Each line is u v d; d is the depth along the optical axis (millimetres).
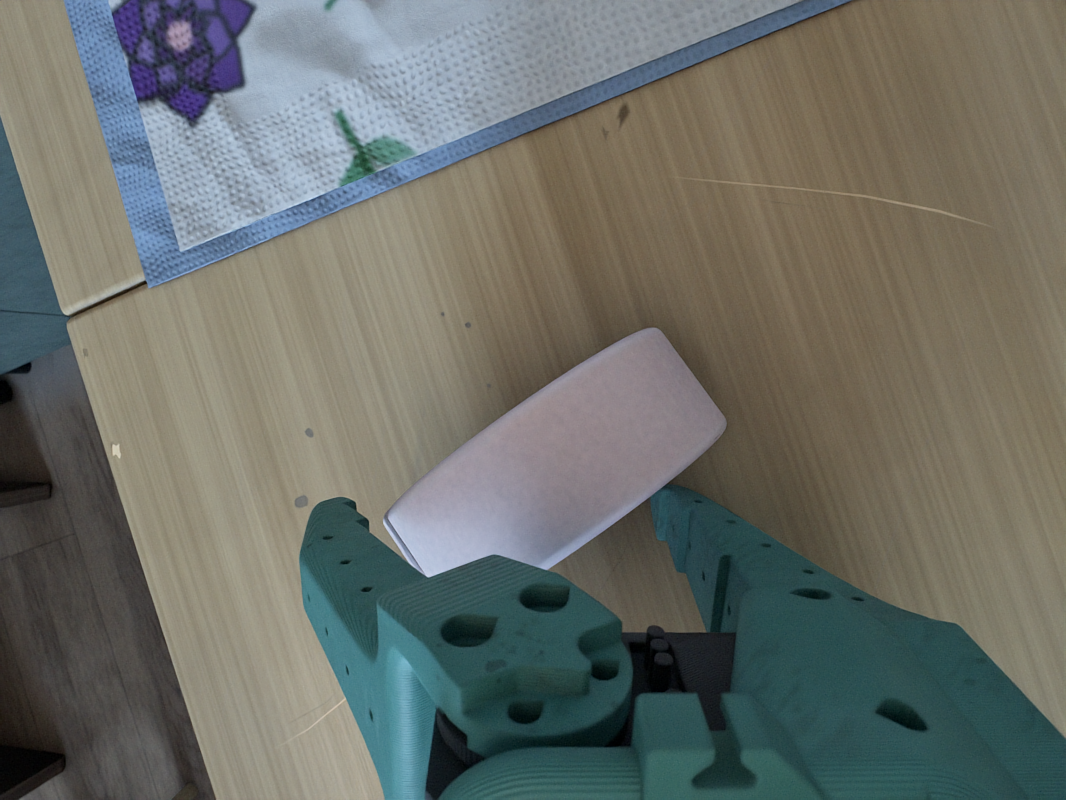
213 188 204
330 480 202
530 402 119
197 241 206
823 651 72
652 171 177
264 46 198
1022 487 162
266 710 211
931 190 163
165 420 214
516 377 188
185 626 216
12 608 1376
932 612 168
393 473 198
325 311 200
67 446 1326
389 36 189
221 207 203
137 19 206
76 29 213
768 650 72
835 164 168
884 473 169
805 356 171
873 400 168
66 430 1324
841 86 166
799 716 64
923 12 162
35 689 1373
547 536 117
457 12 185
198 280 209
